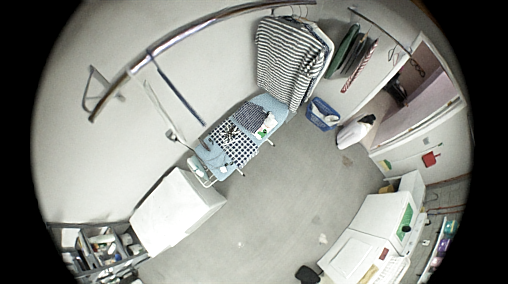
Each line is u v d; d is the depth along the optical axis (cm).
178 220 91.9
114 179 62.6
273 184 183.3
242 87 119.3
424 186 84.2
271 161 194.1
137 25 25.1
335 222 159.7
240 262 144.8
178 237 88.1
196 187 112.0
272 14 67.6
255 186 182.9
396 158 136.0
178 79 64.3
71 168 25.5
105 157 48.9
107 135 44.7
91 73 19.4
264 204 174.5
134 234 103.3
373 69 99.6
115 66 29.8
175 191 100.3
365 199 163.8
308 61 62.5
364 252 83.5
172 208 95.2
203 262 142.7
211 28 52.8
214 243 154.9
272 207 172.8
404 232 64.0
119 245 63.4
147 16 25.2
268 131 113.4
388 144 144.6
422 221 53.0
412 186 90.8
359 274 63.5
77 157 28.9
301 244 152.1
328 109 212.3
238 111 113.1
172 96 69.5
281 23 52.0
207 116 112.2
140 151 74.0
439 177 54.8
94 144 38.4
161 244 82.6
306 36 49.5
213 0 38.4
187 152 126.0
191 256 145.2
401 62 61.2
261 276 135.3
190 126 103.5
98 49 17.8
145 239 82.4
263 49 78.1
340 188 177.0
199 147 109.9
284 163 192.8
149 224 88.4
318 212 167.2
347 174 183.7
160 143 87.2
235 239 157.7
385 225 88.2
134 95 47.9
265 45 74.5
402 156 122.7
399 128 127.8
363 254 82.3
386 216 96.6
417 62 115.8
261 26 62.2
